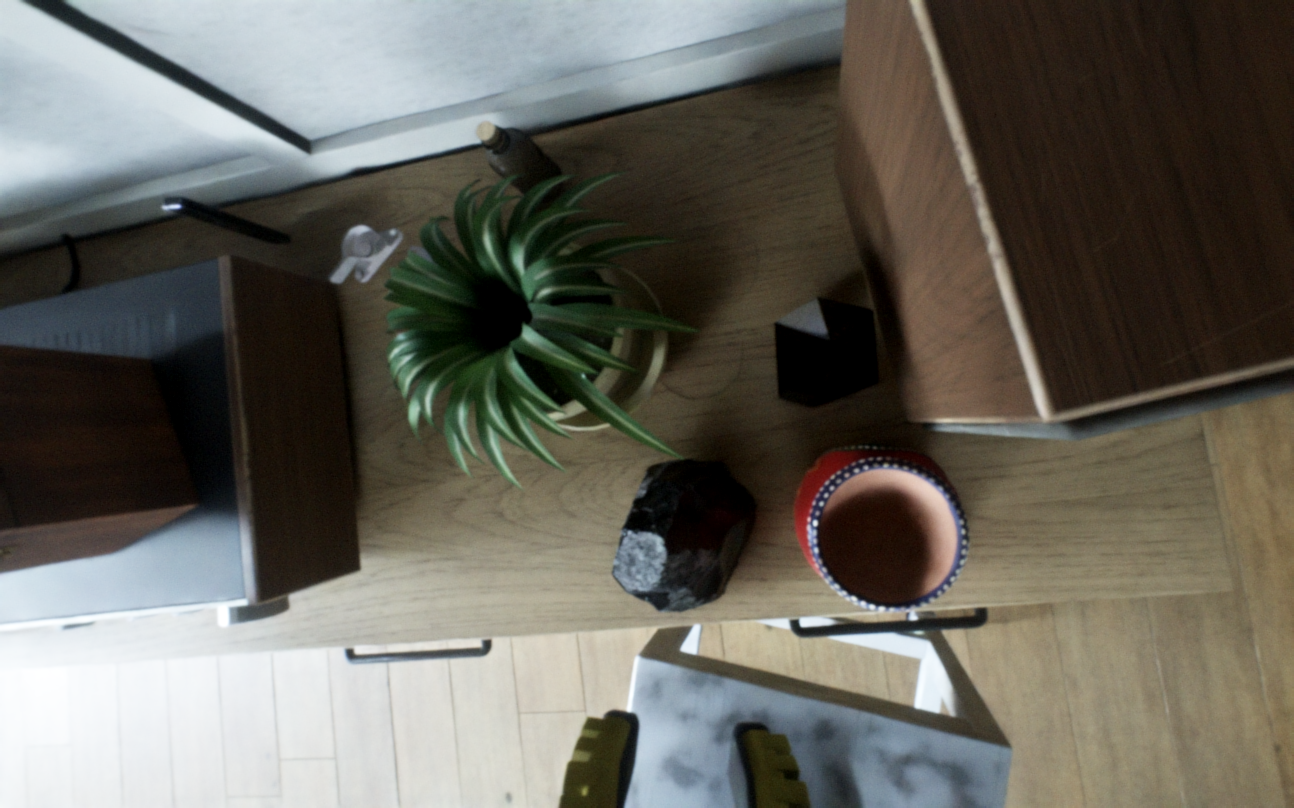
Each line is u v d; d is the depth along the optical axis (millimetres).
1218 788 942
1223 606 954
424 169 571
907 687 1039
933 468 403
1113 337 187
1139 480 439
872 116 307
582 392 371
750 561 492
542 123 540
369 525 563
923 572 367
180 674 1336
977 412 264
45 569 488
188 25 400
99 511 396
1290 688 931
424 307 351
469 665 1202
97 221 618
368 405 570
